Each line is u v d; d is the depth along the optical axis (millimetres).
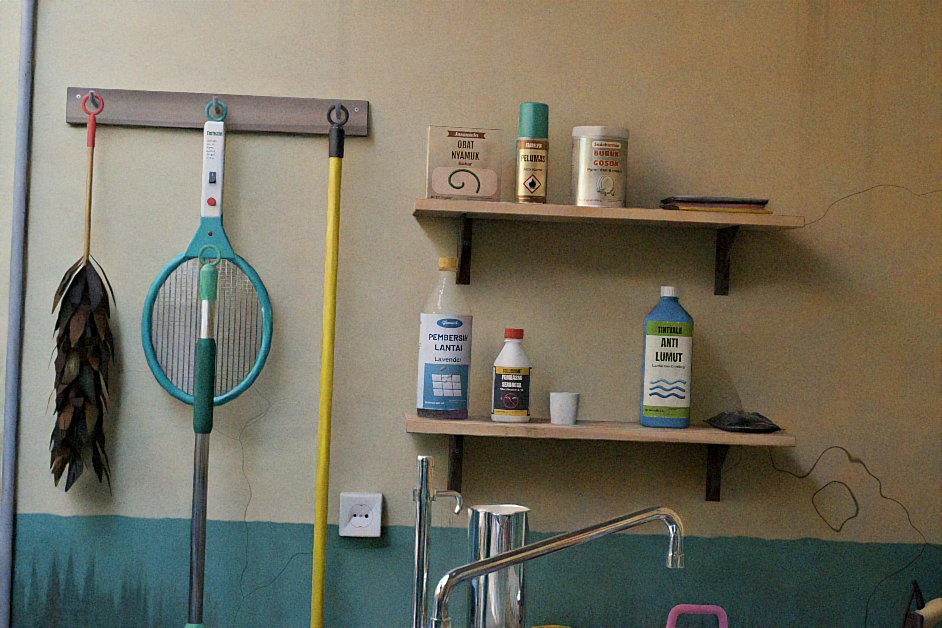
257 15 2983
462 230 2874
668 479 3027
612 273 3021
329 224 2925
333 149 2923
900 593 3052
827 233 3043
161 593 2976
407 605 3001
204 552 2813
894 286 3050
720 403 3032
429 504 2003
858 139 3045
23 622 2963
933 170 3054
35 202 2962
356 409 2995
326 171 2991
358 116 2978
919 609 2672
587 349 3018
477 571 2001
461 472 3003
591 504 3020
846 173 3044
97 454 2900
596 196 2873
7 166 2959
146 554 2975
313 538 2992
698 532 3031
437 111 3002
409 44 2999
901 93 3050
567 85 3015
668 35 3025
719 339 3032
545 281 3014
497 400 2869
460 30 3004
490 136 2918
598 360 3020
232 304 2982
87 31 2966
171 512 2977
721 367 3032
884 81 3048
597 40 3018
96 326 2890
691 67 3028
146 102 2957
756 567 3037
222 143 2923
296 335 2989
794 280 3039
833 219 3043
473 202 2806
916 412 3053
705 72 3029
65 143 2965
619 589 3023
